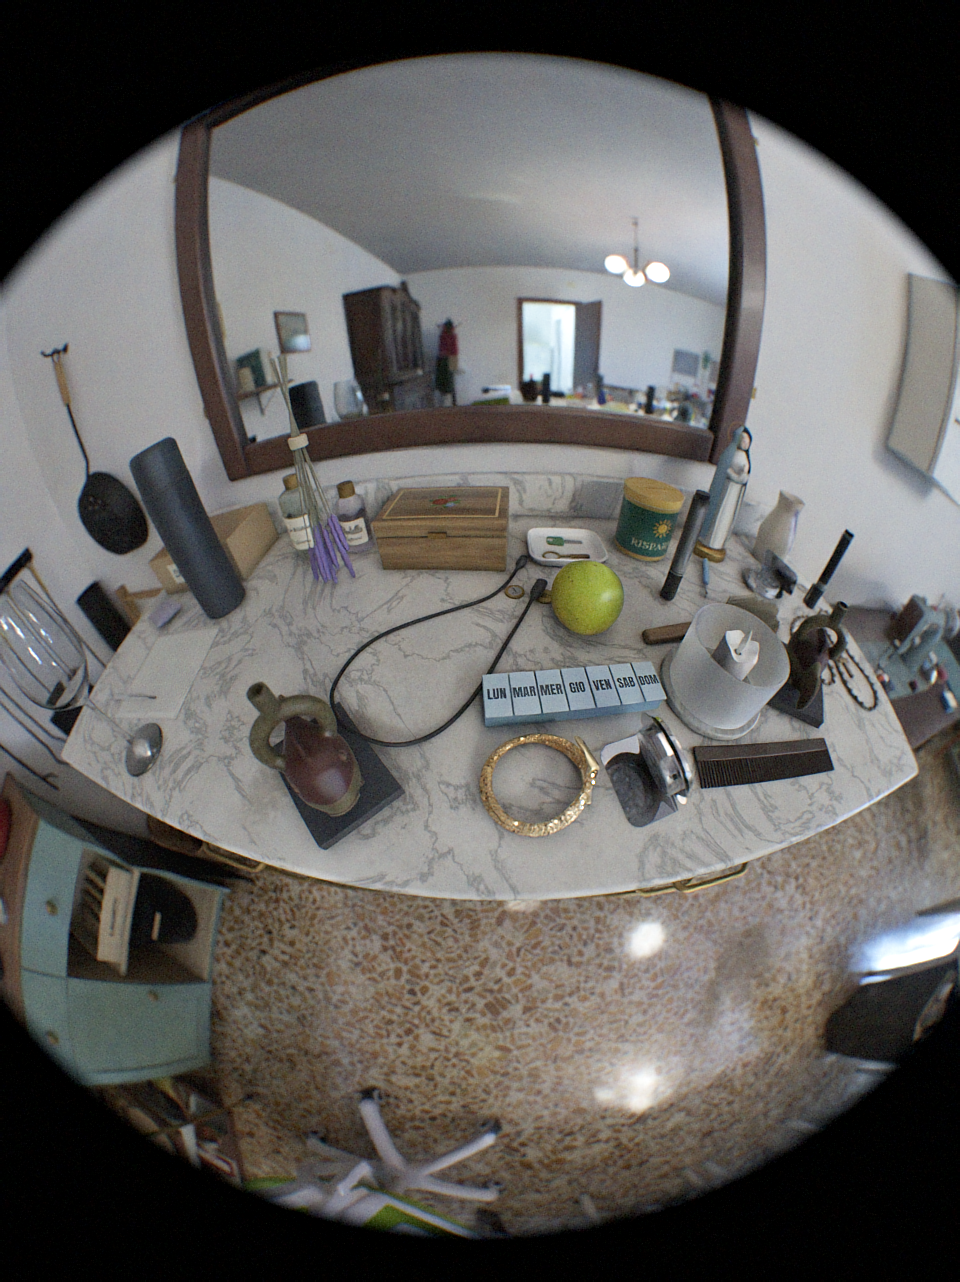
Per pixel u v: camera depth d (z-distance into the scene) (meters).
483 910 0.828
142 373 0.271
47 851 0.199
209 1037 0.336
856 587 0.553
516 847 0.204
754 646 0.230
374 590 0.398
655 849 0.192
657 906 0.772
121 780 0.215
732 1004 0.444
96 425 0.304
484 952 0.733
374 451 0.462
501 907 0.833
